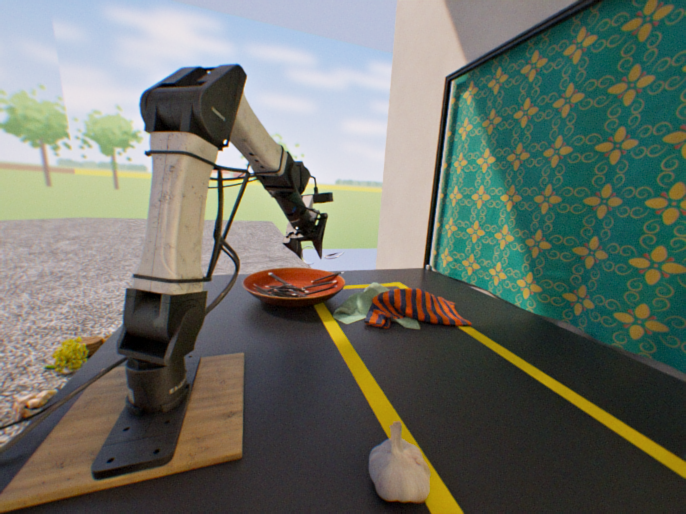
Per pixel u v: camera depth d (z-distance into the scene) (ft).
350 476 0.986
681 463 1.107
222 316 2.160
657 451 1.156
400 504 0.905
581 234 2.253
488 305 2.692
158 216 1.121
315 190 2.547
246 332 1.938
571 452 1.130
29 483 0.875
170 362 1.090
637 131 1.904
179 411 1.144
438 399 1.389
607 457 1.116
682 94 1.685
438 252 3.897
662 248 1.792
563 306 2.398
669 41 1.745
